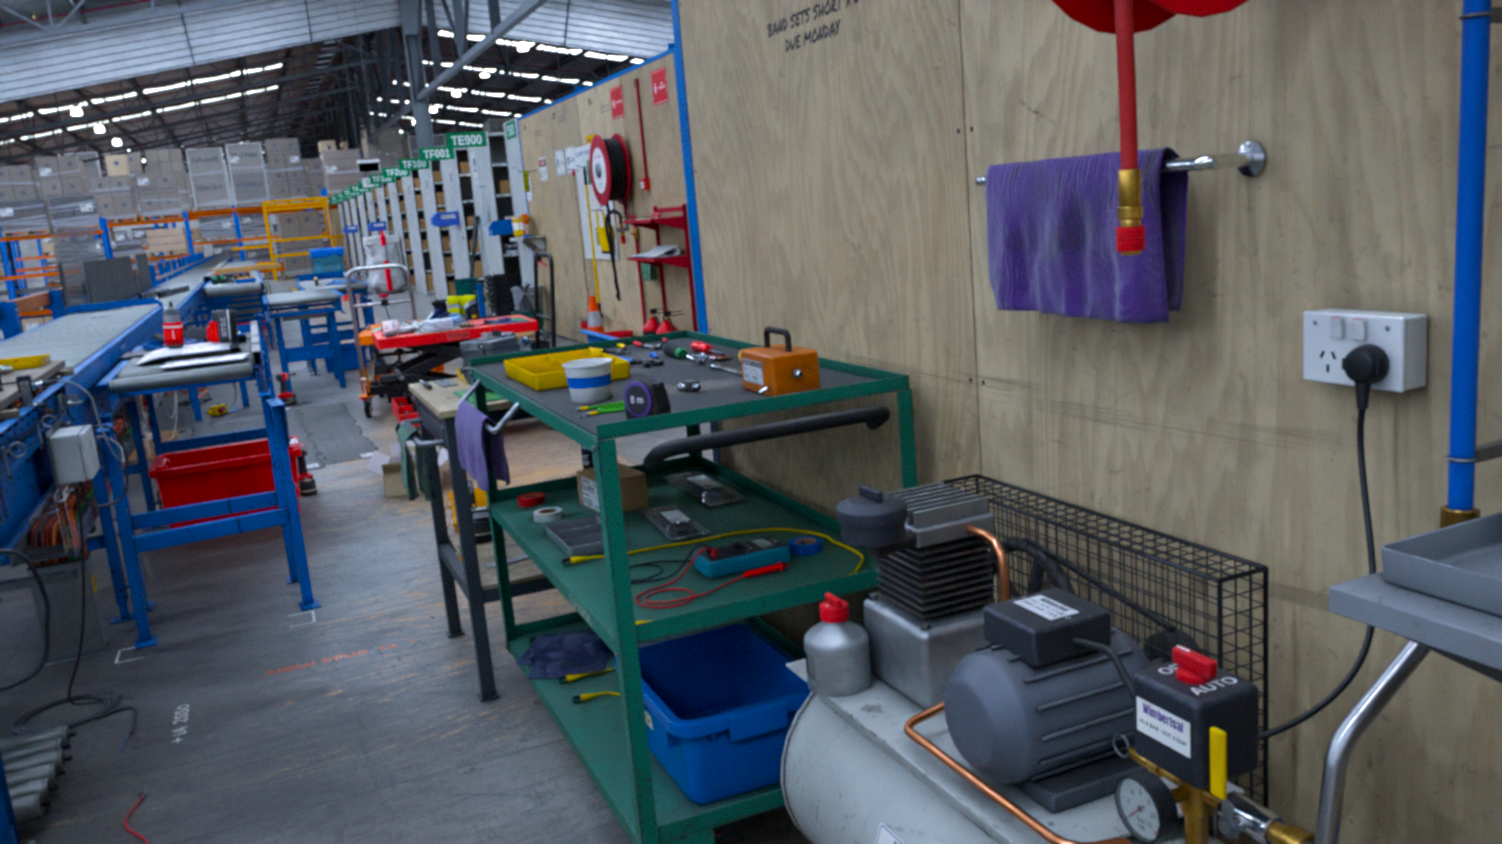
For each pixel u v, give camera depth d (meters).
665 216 8.026
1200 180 1.366
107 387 3.758
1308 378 1.220
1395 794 1.245
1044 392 1.704
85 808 2.534
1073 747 1.275
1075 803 1.277
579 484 2.718
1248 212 1.308
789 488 2.624
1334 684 1.297
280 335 8.796
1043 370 1.698
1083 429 1.634
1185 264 1.408
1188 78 1.359
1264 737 1.106
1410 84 1.106
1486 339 1.076
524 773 2.521
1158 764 1.109
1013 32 1.643
